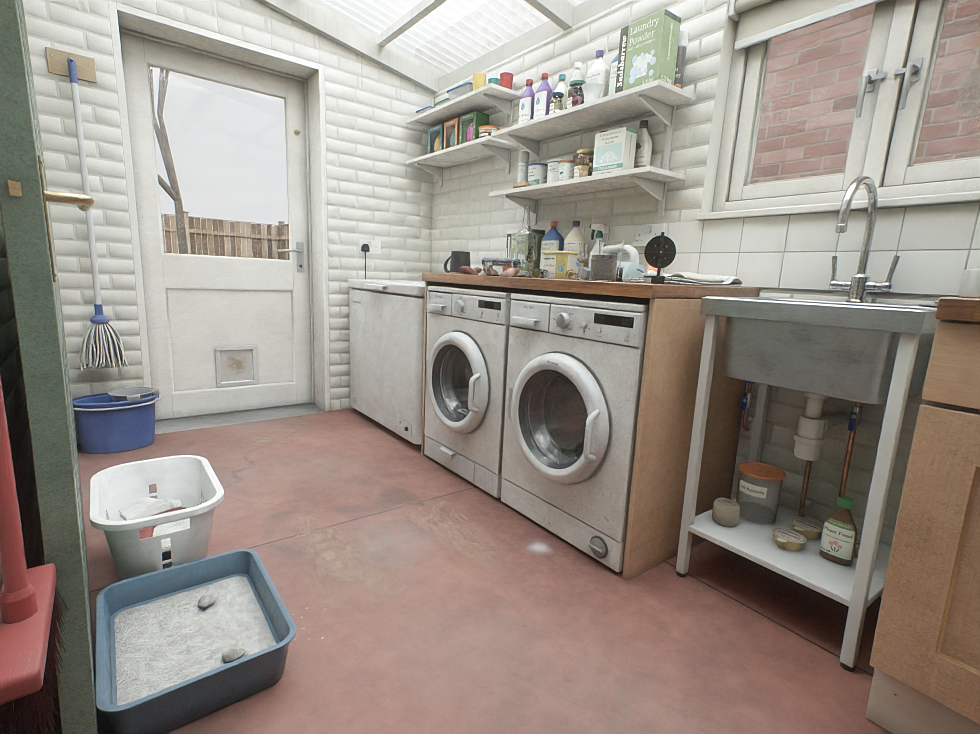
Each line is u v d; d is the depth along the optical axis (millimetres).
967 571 950
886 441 1159
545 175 2451
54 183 2304
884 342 1170
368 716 1062
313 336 3314
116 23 2344
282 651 1116
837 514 1398
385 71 3105
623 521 1557
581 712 1095
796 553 1443
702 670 1231
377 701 1099
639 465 1510
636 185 2092
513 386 1924
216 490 1479
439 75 3321
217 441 2624
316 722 1044
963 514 942
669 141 1990
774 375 1365
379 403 2891
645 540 1600
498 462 2041
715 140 1896
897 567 1025
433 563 1616
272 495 2041
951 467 949
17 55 710
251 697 1098
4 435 642
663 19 1764
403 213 3330
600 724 1069
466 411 2281
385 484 2190
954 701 976
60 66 2246
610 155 2017
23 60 714
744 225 1792
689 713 1108
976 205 1332
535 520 1883
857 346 1208
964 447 933
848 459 1550
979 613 942
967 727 995
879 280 1499
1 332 1129
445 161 3112
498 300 1952
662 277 1524
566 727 1058
